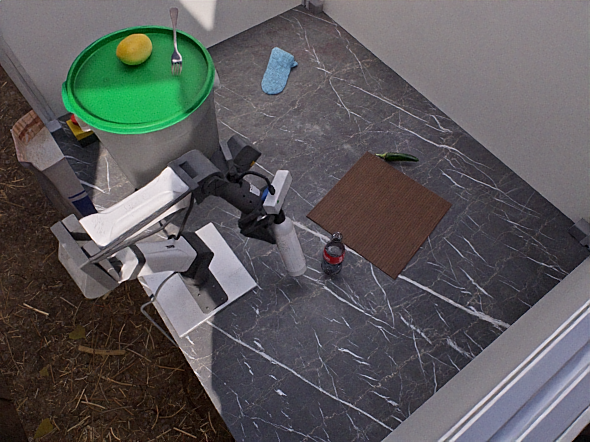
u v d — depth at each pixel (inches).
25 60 45.17
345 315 40.89
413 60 52.62
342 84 55.31
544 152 44.27
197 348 39.35
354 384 37.94
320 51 58.23
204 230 44.59
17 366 69.12
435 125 52.13
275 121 52.30
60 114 52.23
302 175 48.53
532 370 11.48
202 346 39.43
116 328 72.12
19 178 86.39
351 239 44.55
